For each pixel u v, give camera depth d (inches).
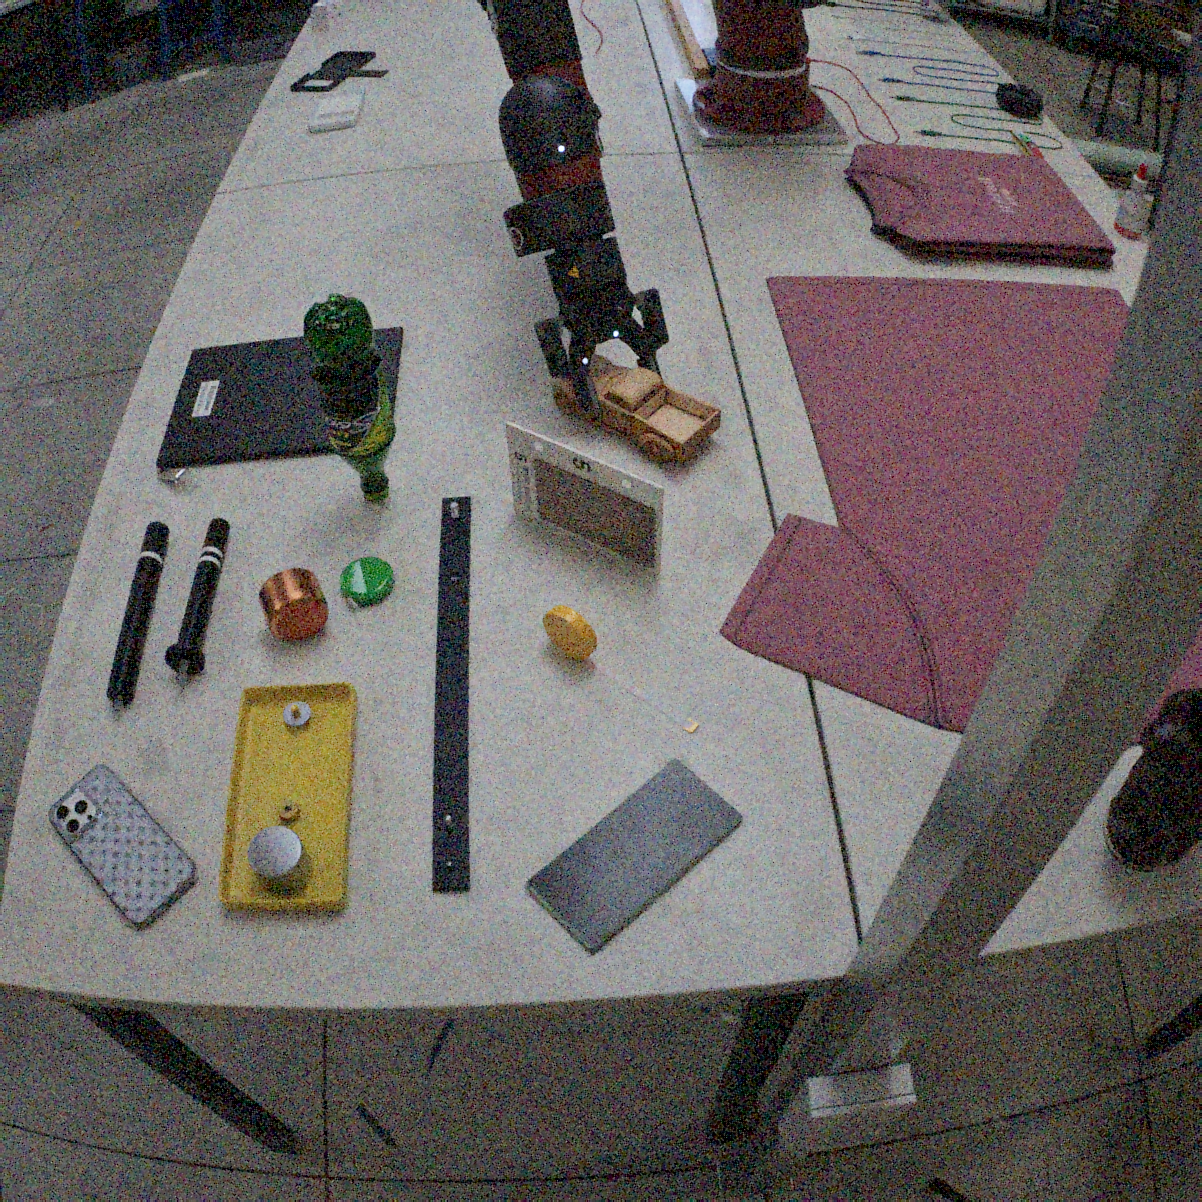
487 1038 57.58
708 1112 54.91
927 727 35.10
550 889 31.18
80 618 37.76
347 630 37.50
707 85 63.31
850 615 37.78
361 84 66.91
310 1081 55.39
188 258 53.10
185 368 46.94
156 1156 51.27
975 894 20.26
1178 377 10.84
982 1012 58.07
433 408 44.75
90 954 29.48
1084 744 16.00
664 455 42.00
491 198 55.71
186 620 36.35
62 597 77.19
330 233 53.88
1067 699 14.89
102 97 143.71
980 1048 56.66
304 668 36.47
